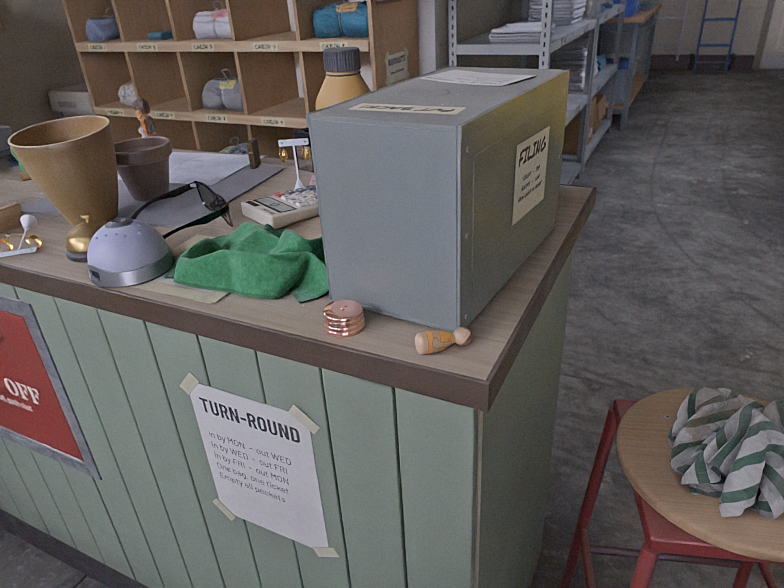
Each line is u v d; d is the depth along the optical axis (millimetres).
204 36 2702
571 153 4015
